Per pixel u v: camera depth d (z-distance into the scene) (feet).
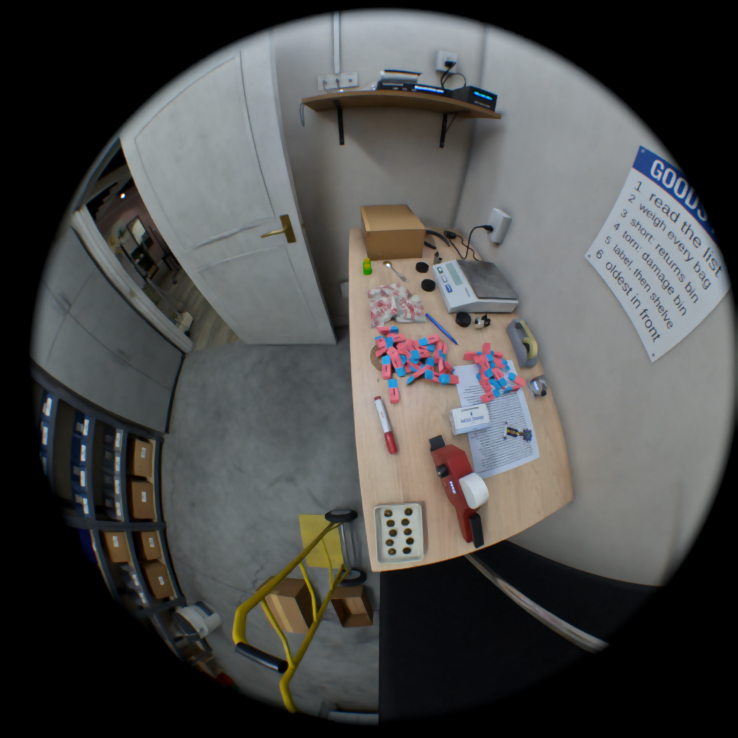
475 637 0.391
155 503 2.377
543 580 0.694
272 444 4.057
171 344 4.512
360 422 1.488
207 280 2.881
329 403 4.557
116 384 1.936
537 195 1.132
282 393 4.633
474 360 1.740
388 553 1.028
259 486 3.575
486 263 2.102
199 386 4.611
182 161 0.721
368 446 1.408
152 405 3.262
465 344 1.816
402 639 0.525
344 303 4.796
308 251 2.759
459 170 2.098
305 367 4.964
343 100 0.793
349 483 3.768
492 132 1.127
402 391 1.604
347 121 1.319
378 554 1.020
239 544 2.783
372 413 1.521
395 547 1.055
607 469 0.798
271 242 2.472
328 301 4.648
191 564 1.986
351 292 2.100
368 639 1.725
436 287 2.161
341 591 2.376
